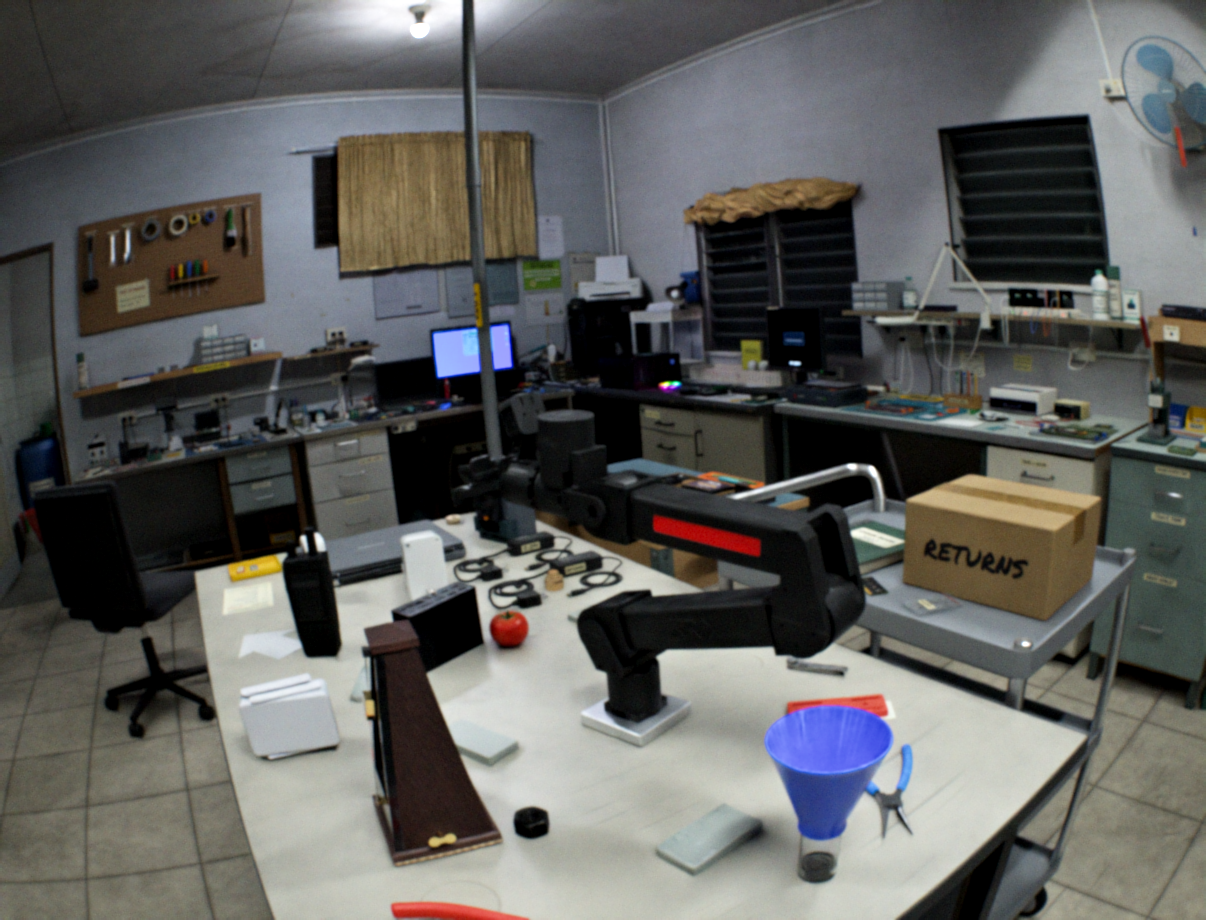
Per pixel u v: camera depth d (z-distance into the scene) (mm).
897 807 640
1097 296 2325
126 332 3488
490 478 919
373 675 660
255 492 3525
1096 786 1536
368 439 3840
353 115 4022
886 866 567
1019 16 2313
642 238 4873
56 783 1688
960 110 2744
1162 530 1789
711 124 4098
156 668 2299
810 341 3469
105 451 3315
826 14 3187
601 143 4965
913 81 2902
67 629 2985
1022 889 1107
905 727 790
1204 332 1874
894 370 3409
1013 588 939
